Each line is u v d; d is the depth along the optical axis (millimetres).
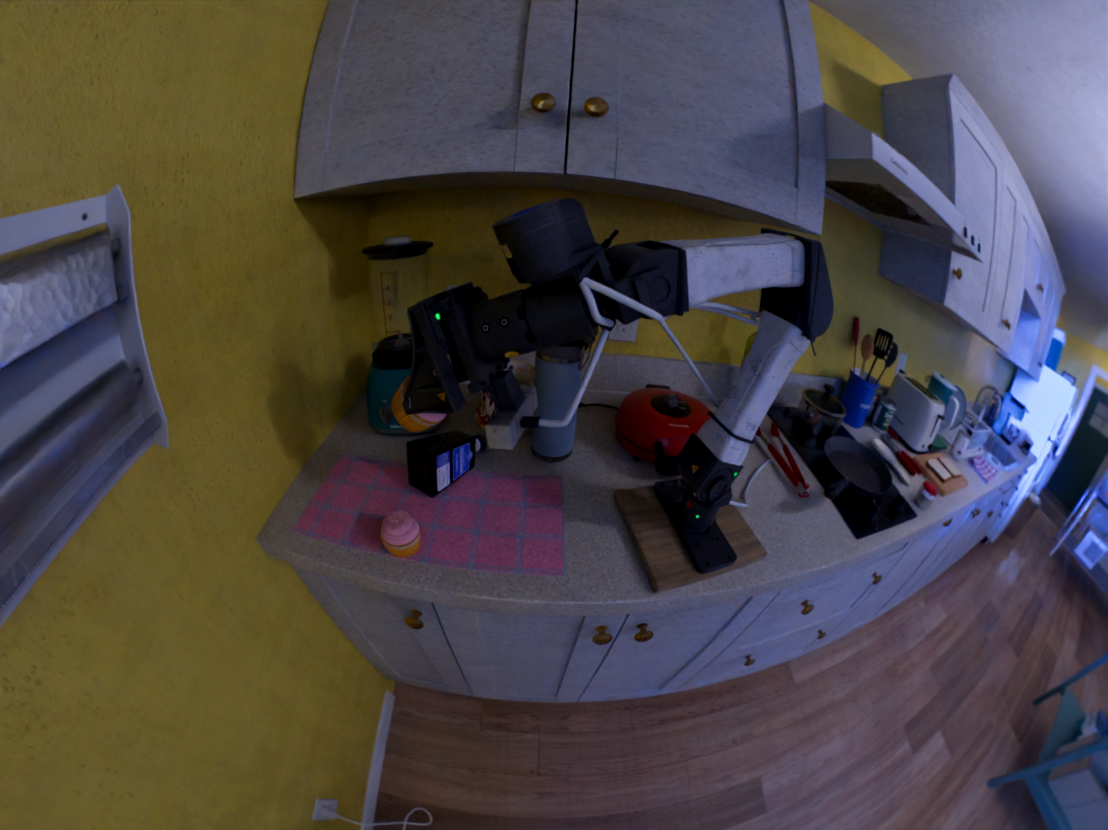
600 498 606
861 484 595
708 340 905
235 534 361
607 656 607
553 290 295
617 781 597
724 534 508
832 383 933
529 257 267
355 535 472
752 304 853
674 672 721
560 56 360
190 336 280
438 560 461
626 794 543
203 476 308
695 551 469
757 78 347
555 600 424
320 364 651
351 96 376
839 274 786
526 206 763
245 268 375
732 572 454
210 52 111
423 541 487
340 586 525
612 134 425
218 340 341
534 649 599
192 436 291
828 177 523
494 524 535
